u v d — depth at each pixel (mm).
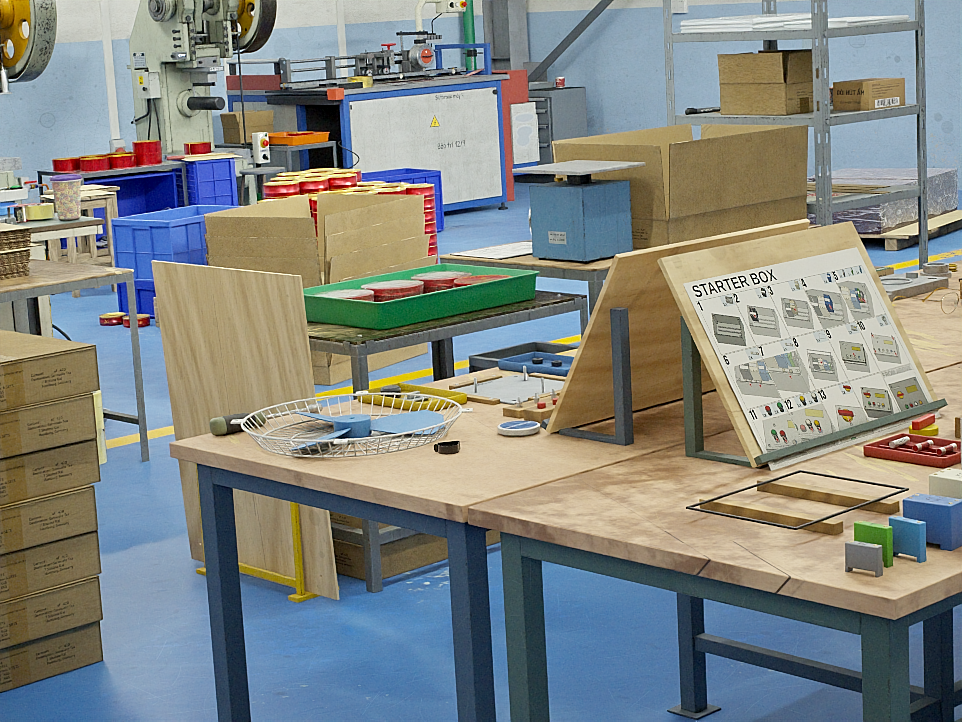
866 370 3071
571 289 10040
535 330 8897
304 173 9890
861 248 3200
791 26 6420
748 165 6007
